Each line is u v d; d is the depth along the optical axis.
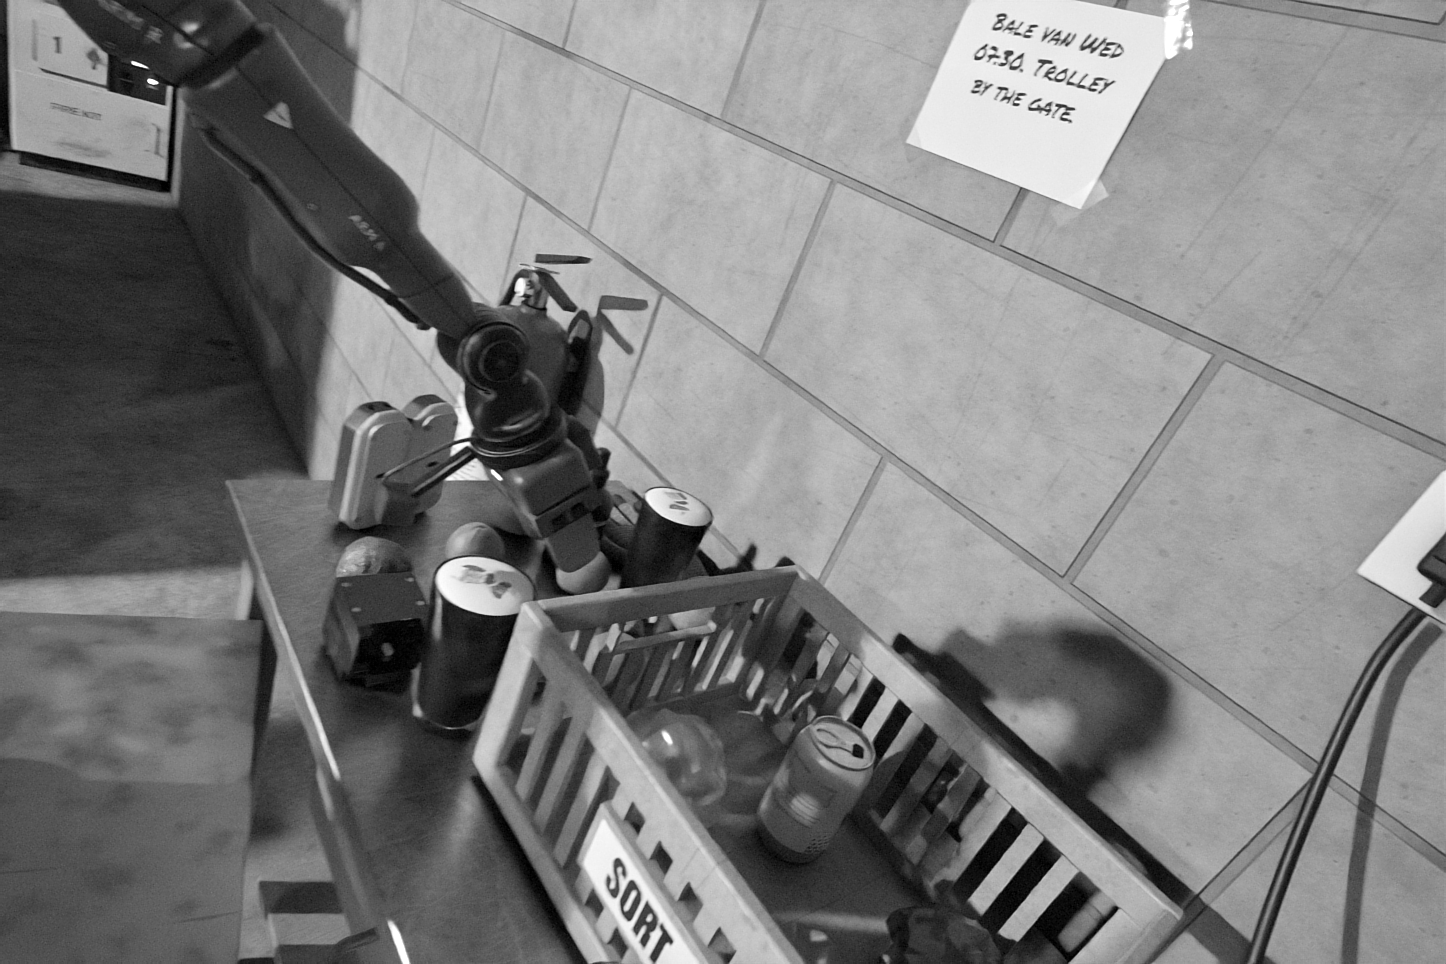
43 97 3.552
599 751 0.504
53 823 0.591
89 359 2.512
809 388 0.925
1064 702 0.712
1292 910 0.590
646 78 1.136
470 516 0.948
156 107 3.791
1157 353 0.648
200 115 0.388
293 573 0.755
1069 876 0.584
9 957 0.513
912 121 0.813
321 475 2.315
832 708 0.790
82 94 3.619
